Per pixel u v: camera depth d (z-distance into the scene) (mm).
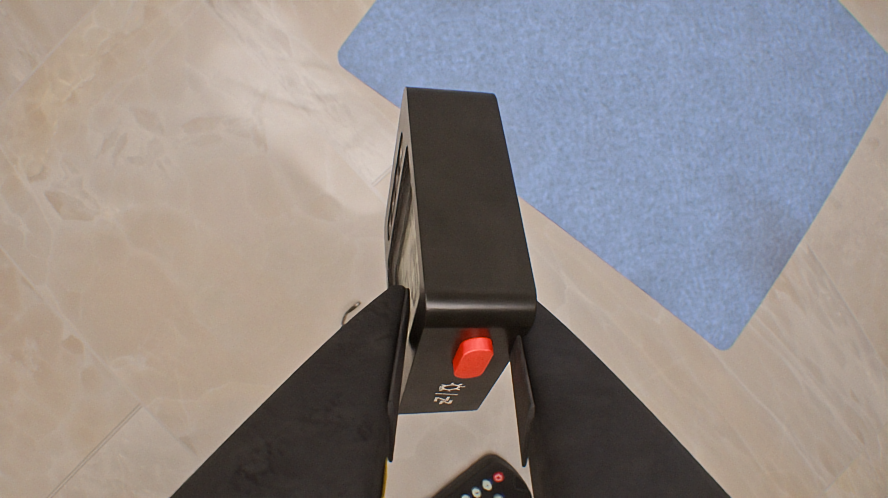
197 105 442
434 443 489
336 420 119
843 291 515
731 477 522
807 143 491
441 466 492
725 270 495
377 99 455
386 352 146
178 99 440
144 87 436
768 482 528
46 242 440
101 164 439
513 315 148
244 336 464
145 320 455
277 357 469
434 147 168
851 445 535
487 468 473
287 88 448
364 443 115
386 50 448
